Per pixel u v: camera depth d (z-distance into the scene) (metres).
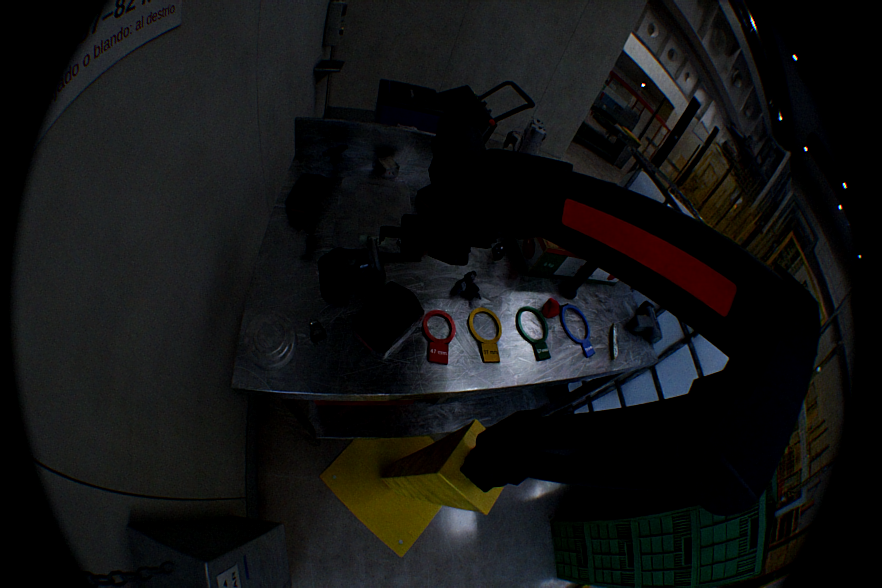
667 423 0.119
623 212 0.125
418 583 0.877
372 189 0.608
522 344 0.537
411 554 0.947
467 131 0.258
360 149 0.668
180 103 0.302
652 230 0.112
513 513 1.155
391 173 0.670
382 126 0.626
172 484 0.328
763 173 2.561
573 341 0.587
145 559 0.122
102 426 0.154
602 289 0.735
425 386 0.436
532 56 2.061
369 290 0.493
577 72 2.158
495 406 1.196
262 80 0.696
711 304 0.087
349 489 1.017
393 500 1.048
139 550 0.123
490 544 1.048
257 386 0.349
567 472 0.194
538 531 1.126
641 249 0.121
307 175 0.553
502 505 1.166
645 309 0.735
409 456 0.820
